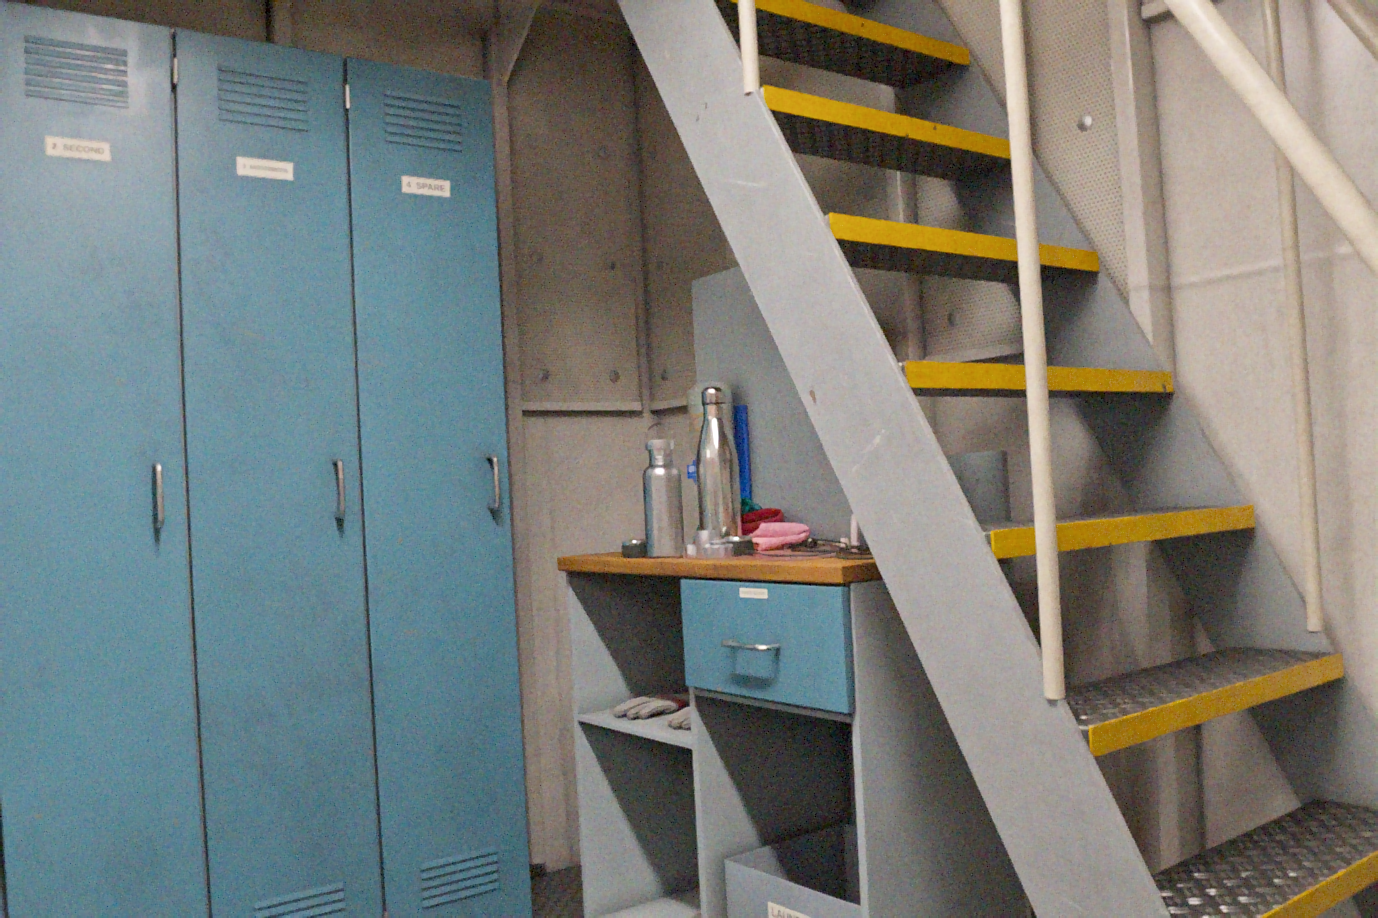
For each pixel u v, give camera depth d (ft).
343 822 6.797
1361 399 5.609
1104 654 6.853
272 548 6.639
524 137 9.779
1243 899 4.326
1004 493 6.336
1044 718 4.339
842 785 7.342
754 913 6.445
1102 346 6.502
